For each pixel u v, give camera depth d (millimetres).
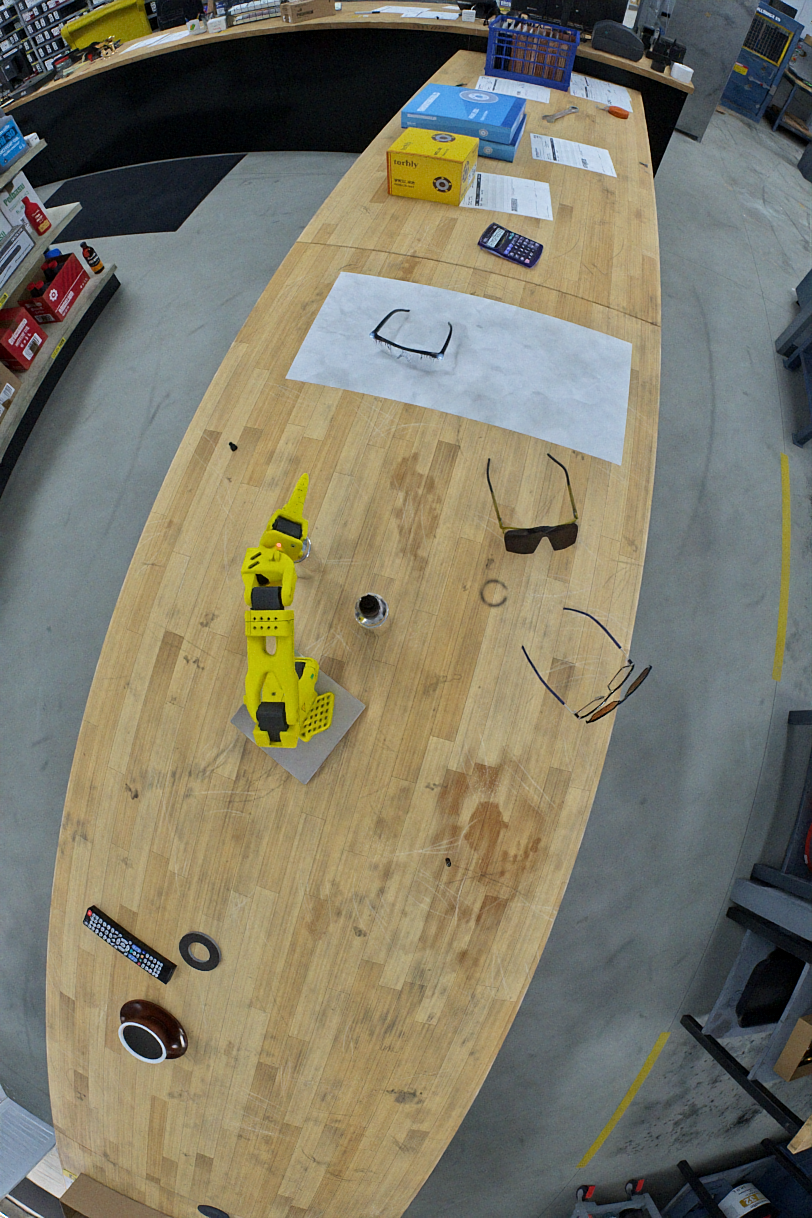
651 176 1109
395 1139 600
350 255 987
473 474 866
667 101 1316
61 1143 519
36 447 1784
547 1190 1082
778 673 1578
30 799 1481
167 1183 522
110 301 1957
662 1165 1072
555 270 981
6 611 1632
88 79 1439
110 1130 560
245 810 751
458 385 905
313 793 758
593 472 869
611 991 1347
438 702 787
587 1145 1155
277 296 961
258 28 1278
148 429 1783
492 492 825
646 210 1057
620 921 1409
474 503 855
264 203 2087
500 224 1016
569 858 733
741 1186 782
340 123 1976
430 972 693
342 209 1030
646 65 1181
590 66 1285
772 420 1808
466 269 976
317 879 728
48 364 1709
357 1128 607
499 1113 1228
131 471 1745
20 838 1446
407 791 759
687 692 1571
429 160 906
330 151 2197
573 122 1181
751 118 2725
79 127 1844
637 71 1194
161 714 781
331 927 710
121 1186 495
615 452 878
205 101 1801
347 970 693
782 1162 778
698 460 1753
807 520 1709
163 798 752
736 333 1914
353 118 1931
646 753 1531
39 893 1401
